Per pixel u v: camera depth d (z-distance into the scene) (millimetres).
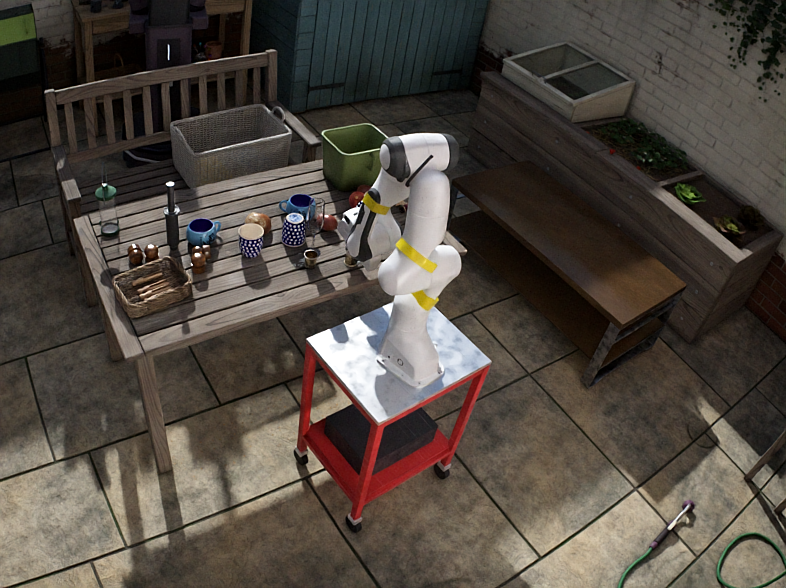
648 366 3160
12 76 3291
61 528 2058
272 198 2502
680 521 2457
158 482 2296
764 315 3587
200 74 3019
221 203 2434
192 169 2847
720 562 2286
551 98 3865
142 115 3829
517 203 3280
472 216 3631
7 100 3992
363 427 2259
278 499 2337
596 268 2965
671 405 2972
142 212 2334
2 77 3252
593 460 2668
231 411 2607
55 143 2743
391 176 1805
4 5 3533
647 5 3674
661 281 2975
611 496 2531
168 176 3030
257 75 3209
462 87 5336
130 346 1841
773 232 3297
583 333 3032
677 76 3674
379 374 1959
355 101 4813
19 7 3293
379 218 2001
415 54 4822
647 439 2790
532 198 3342
